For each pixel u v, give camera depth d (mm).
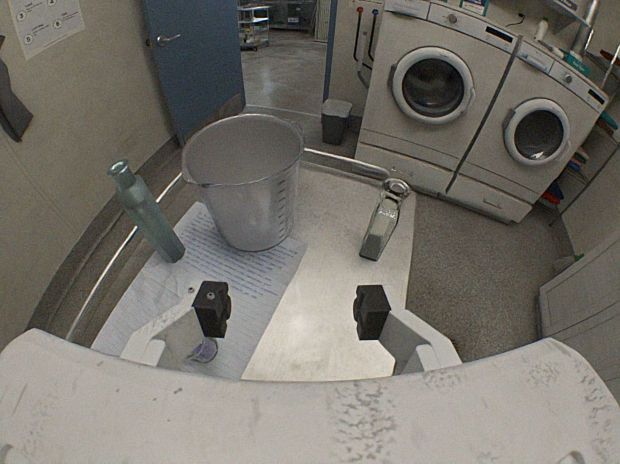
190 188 458
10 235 663
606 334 528
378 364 290
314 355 296
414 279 1310
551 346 51
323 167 508
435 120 1172
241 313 323
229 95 2005
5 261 640
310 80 2927
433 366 60
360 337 90
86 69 823
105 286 1160
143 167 1592
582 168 1266
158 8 901
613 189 901
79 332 970
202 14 1231
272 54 3778
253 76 2998
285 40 4645
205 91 1689
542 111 849
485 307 1207
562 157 907
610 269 607
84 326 997
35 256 847
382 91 1196
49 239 937
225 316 94
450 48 867
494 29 686
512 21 910
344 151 1958
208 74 1627
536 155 1058
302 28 5370
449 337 1110
